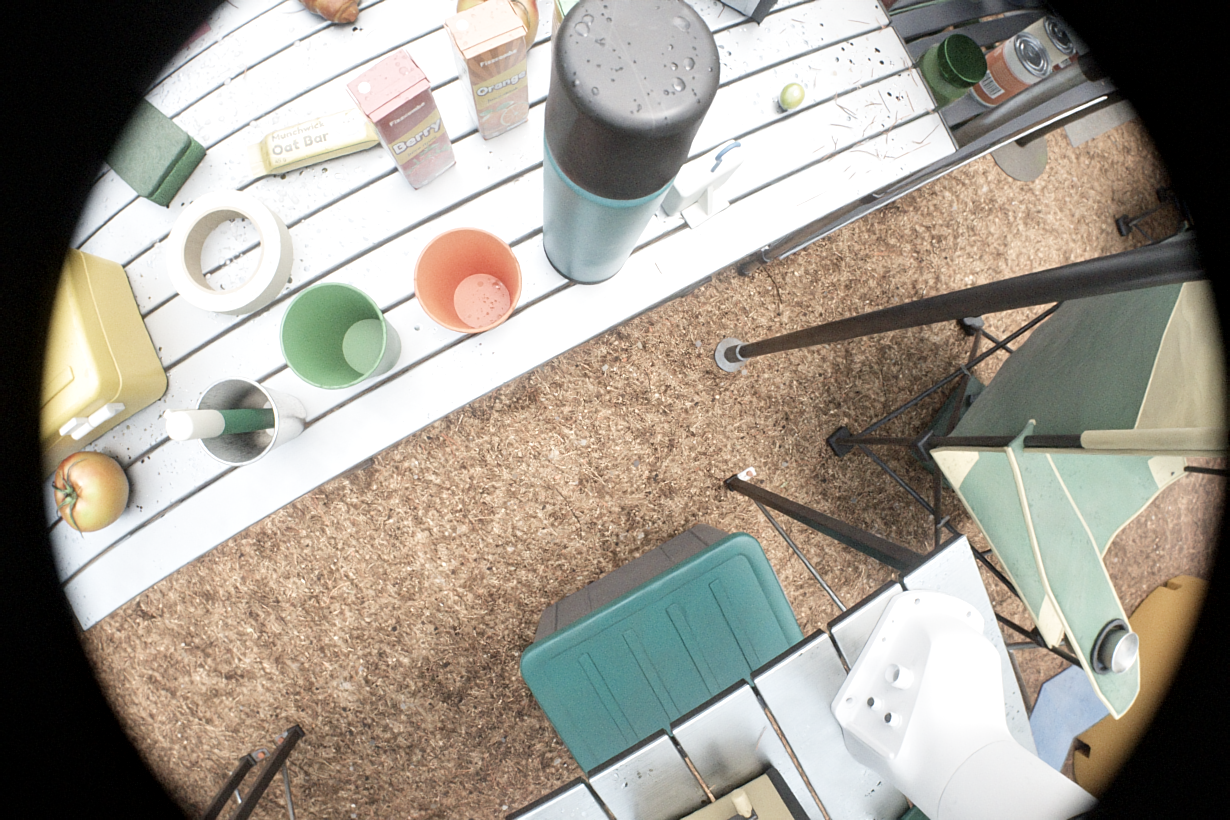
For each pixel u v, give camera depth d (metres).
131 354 0.354
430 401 0.435
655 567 1.099
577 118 0.199
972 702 0.458
